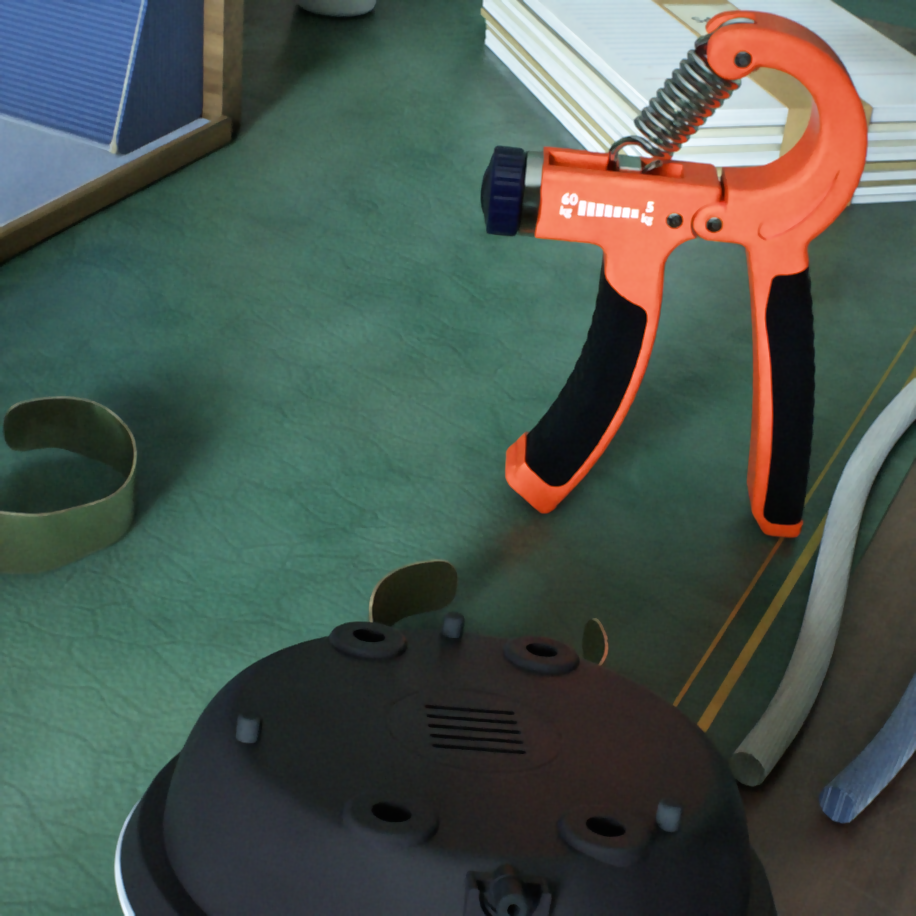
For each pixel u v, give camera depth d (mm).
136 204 652
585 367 465
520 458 486
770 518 486
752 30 408
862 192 713
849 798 386
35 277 592
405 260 629
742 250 664
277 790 279
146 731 398
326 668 327
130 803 377
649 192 432
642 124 428
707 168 442
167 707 406
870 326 616
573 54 737
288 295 597
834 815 391
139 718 402
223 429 516
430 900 263
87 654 420
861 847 386
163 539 465
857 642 453
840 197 430
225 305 586
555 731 314
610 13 766
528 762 300
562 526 487
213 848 282
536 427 492
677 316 609
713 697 427
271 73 790
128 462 482
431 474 505
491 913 263
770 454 474
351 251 632
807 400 465
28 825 369
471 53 839
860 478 506
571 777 297
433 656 340
